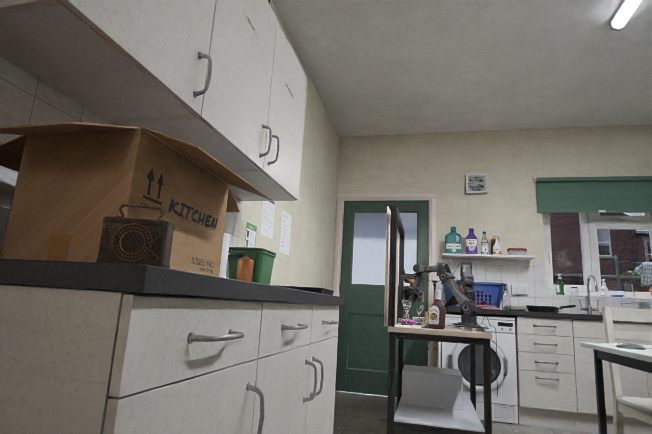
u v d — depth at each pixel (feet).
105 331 1.933
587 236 13.553
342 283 14.576
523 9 8.639
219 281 2.609
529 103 12.461
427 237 14.212
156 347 2.112
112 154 2.596
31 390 1.961
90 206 2.552
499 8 8.656
